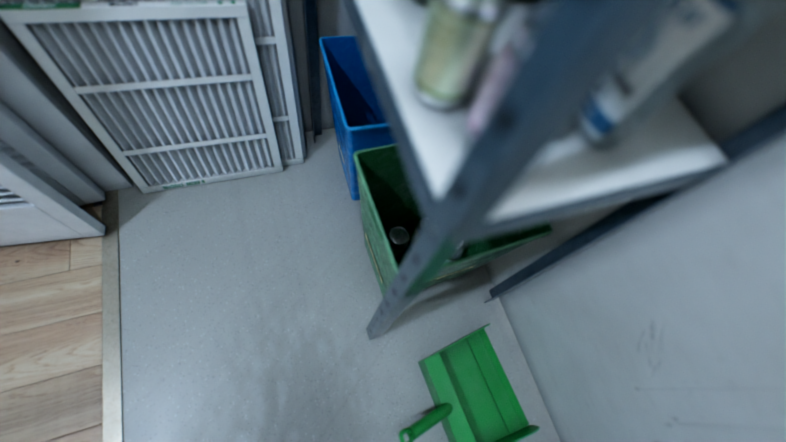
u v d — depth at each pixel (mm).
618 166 377
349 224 1057
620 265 619
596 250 662
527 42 163
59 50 644
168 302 873
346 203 1086
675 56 281
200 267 923
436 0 273
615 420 709
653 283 567
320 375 866
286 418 814
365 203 741
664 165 391
